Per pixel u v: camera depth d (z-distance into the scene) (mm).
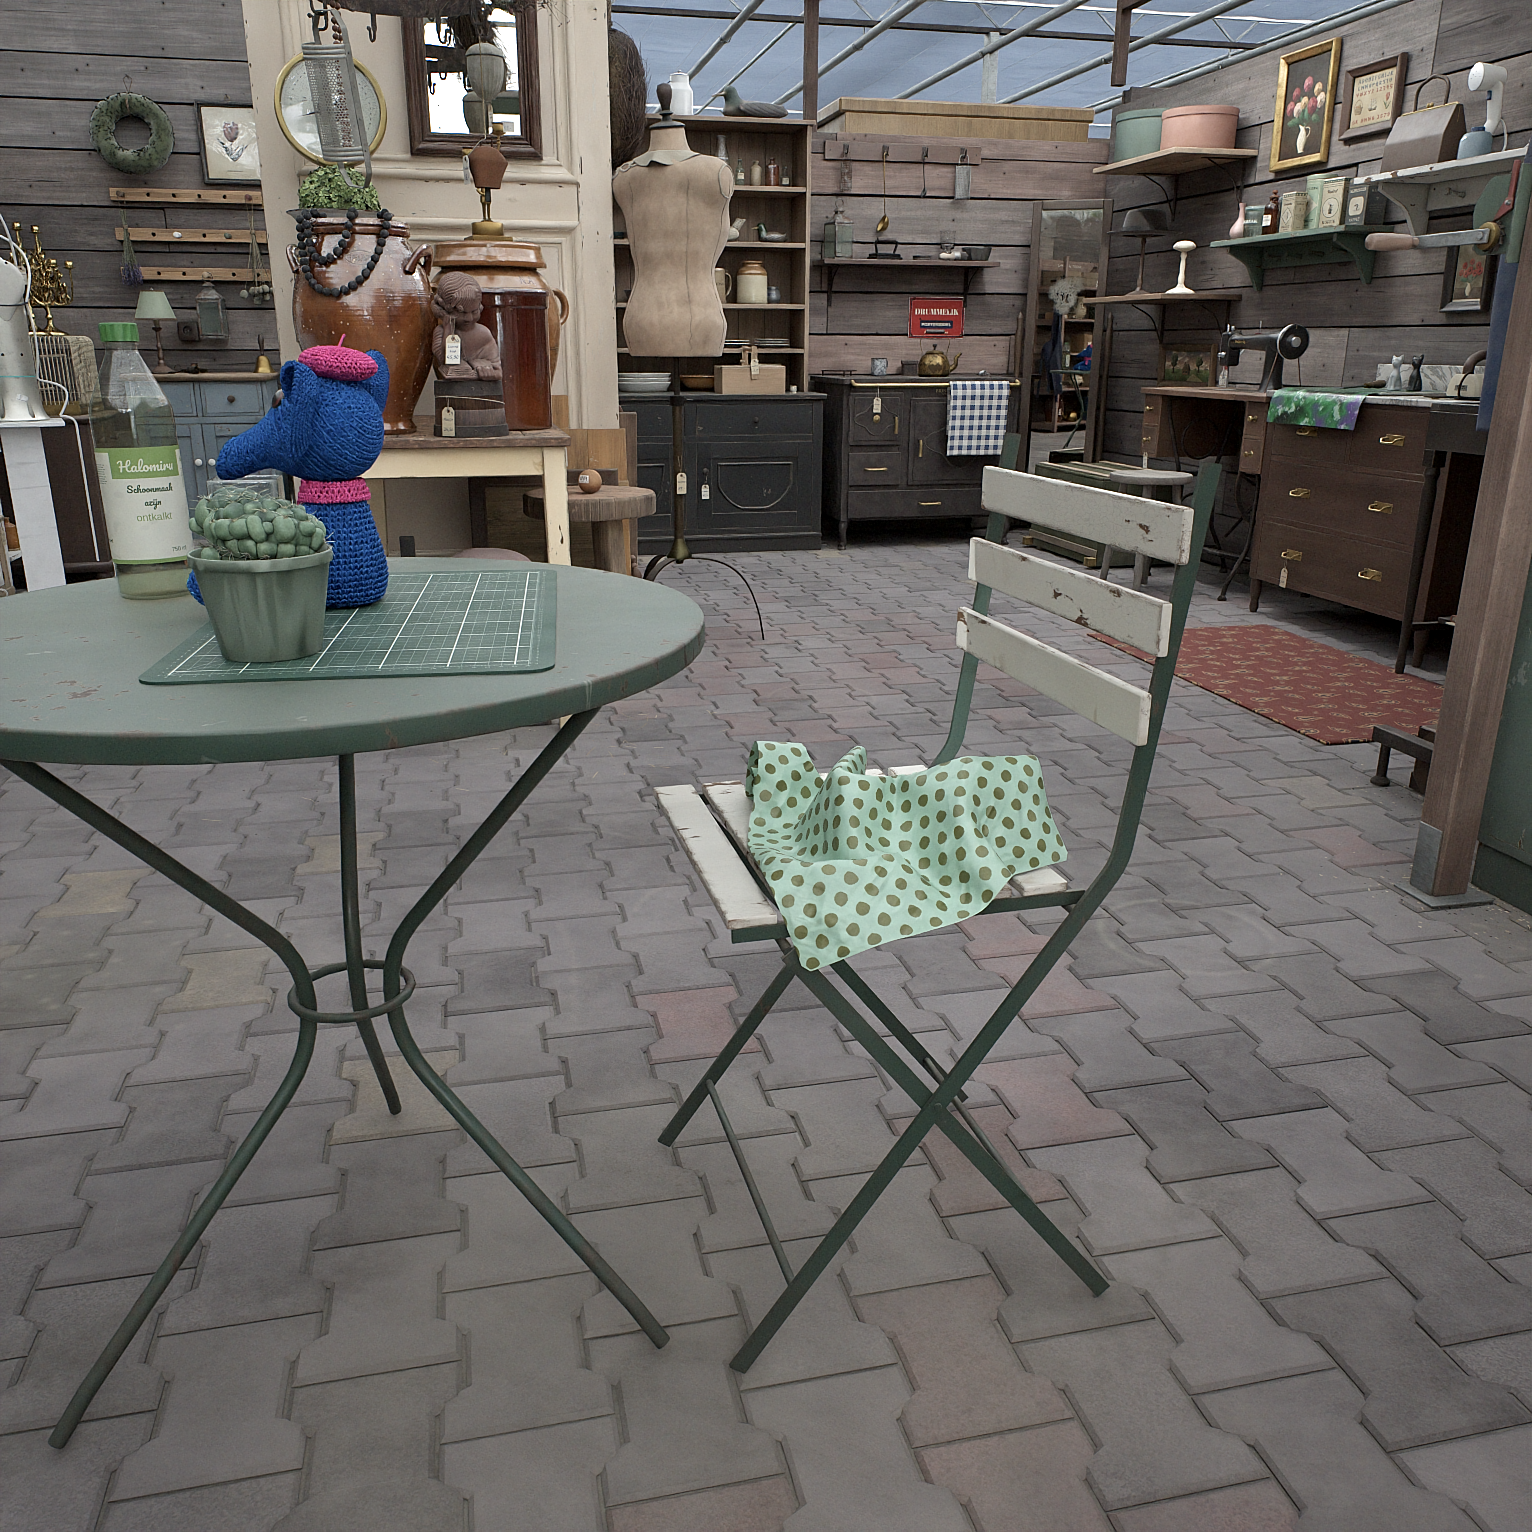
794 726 3341
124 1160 1563
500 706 878
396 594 1234
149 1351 1275
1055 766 3027
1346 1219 1463
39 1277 1375
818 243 6261
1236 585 5315
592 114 3833
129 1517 1089
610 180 3900
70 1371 1242
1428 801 2302
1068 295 6301
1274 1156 1583
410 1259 1396
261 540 936
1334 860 2484
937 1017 1899
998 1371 1246
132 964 2054
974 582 5362
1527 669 2202
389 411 3074
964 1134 1230
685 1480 1126
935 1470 1136
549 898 2302
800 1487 1119
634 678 973
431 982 2000
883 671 3905
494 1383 1230
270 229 3736
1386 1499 1108
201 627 1089
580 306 3978
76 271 5595
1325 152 4840
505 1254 1403
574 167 3853
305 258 2921
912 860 1187
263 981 2005
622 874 2407
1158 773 2983
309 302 2934
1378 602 4095
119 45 5380
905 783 1225
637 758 3082
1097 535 1207
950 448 6046
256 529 931
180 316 5738
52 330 5109
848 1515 1091
